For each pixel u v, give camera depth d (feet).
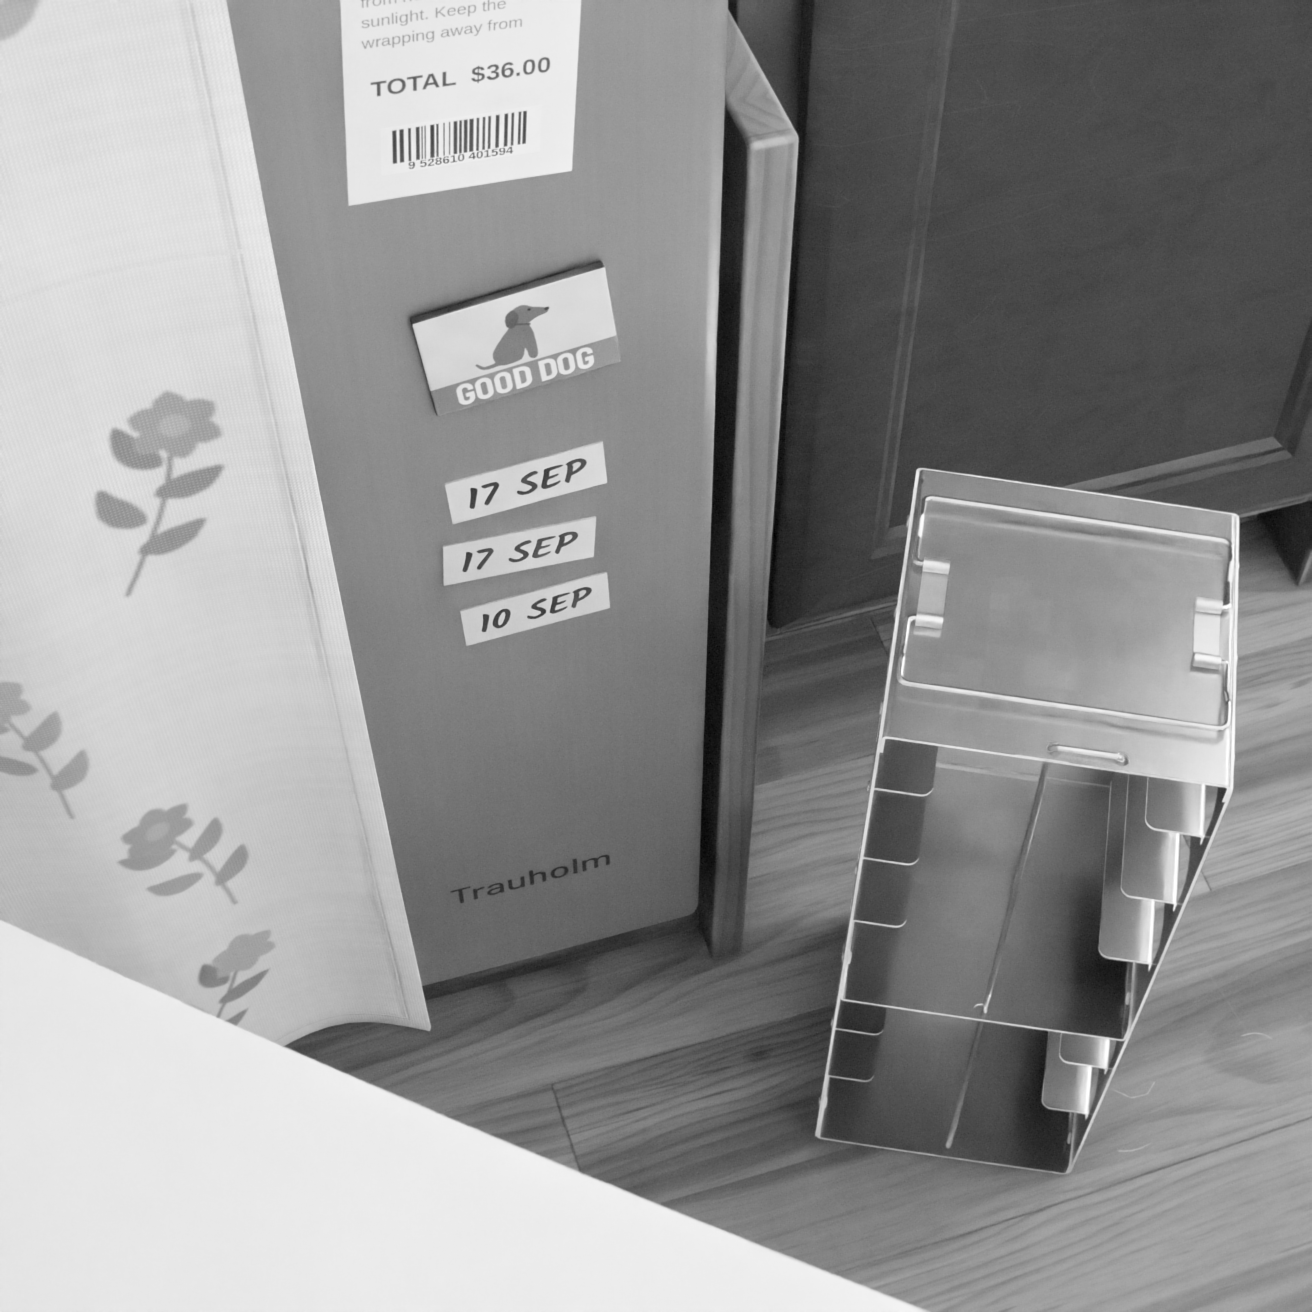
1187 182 3.309
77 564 2.277
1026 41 2.969
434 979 3.654
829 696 4.350
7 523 2.174
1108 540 2.923
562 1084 3.845
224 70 1.829
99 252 1.966
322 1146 1.123
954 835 3.507
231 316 2.070
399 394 2.503
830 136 2.978
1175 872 3.041
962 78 2.991
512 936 3.616
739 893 3.811
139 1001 1.172
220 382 2.143
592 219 2.375
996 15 2.913
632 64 2.214
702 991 3.958
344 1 2.035
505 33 2.128
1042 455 3.773
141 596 2.370
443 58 2.129
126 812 2.639
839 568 3.809
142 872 2.751
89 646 2.382
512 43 2.141
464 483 2.660
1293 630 4.457
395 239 2.309
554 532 2.791
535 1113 3.811
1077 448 3.788
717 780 3.508
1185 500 3.976
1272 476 4.002
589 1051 3.884
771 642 4.429
